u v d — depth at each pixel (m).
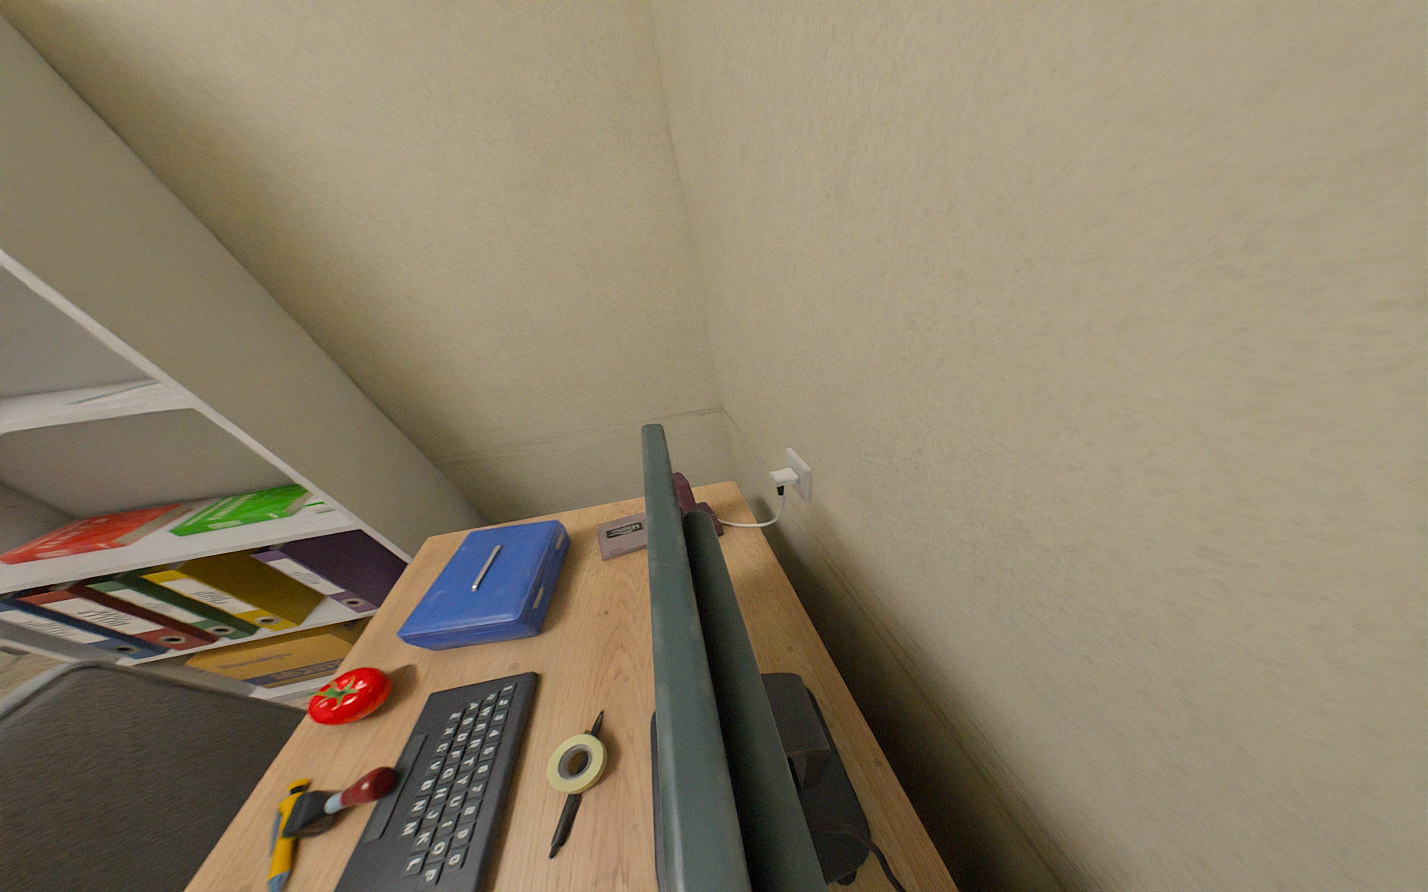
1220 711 0.150
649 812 0.368
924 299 0.232
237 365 0.625
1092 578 0.184
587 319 0.886
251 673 1.066
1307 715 0.126
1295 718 0.129
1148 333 0.135
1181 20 0.107
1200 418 0.129
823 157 0.284
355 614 0.960
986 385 0.208
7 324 0.662
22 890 0.372
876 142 0.229
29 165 0.464
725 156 0.476
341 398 0.809
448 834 0.357
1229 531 0.131
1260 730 0.139
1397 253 0.088
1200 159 0.111
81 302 0.470
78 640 0.824
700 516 0.293
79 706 0.431
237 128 0.591
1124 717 0.190
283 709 0.602
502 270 0.787
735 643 0.195
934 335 0.233
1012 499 0.215
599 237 0.784
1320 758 0.126
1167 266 0.125
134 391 0.636
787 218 0.369
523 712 0.450
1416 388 0.091
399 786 0.396
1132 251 0.132
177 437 0.842
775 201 0.382
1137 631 0.171
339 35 0.553
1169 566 0.151
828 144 0.274
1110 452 0.159
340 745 0.452
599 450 1.141
